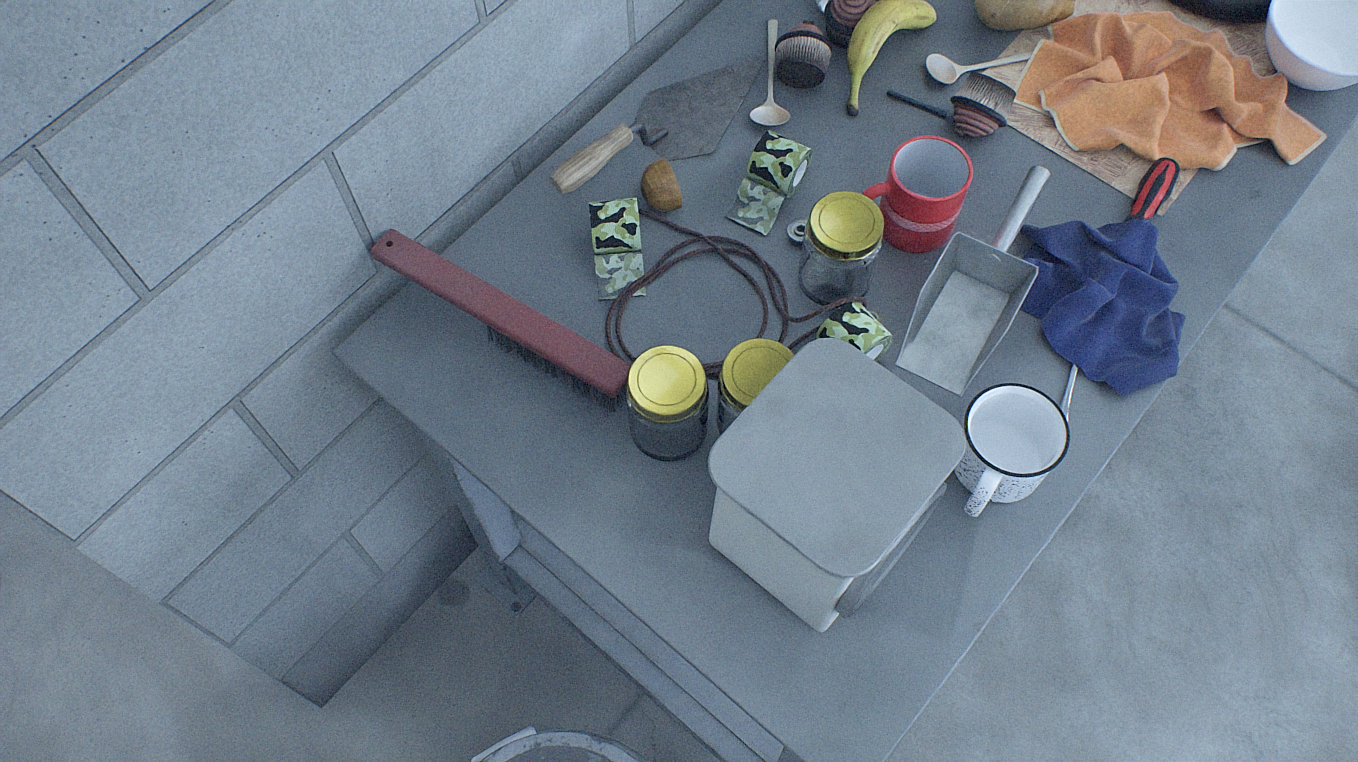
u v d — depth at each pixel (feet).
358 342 3.736
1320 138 3.998
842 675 3.188
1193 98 4.061
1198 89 4.037
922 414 2.893
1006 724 5.631
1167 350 3.556
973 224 3.876
